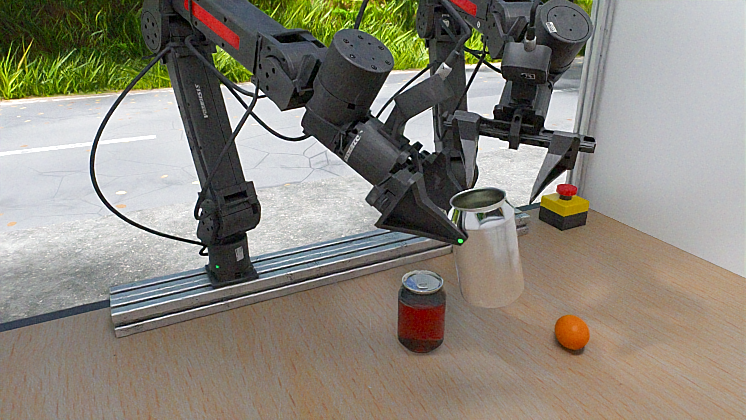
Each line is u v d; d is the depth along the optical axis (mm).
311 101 509
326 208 3199
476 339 727
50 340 725
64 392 632
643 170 1017
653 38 950
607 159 1089
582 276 884
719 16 842
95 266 2538
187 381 650
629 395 627
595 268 909
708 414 599
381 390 635
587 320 768
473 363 680
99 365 677
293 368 672
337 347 711
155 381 650
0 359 689
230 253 771
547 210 1072
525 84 569
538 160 4078
